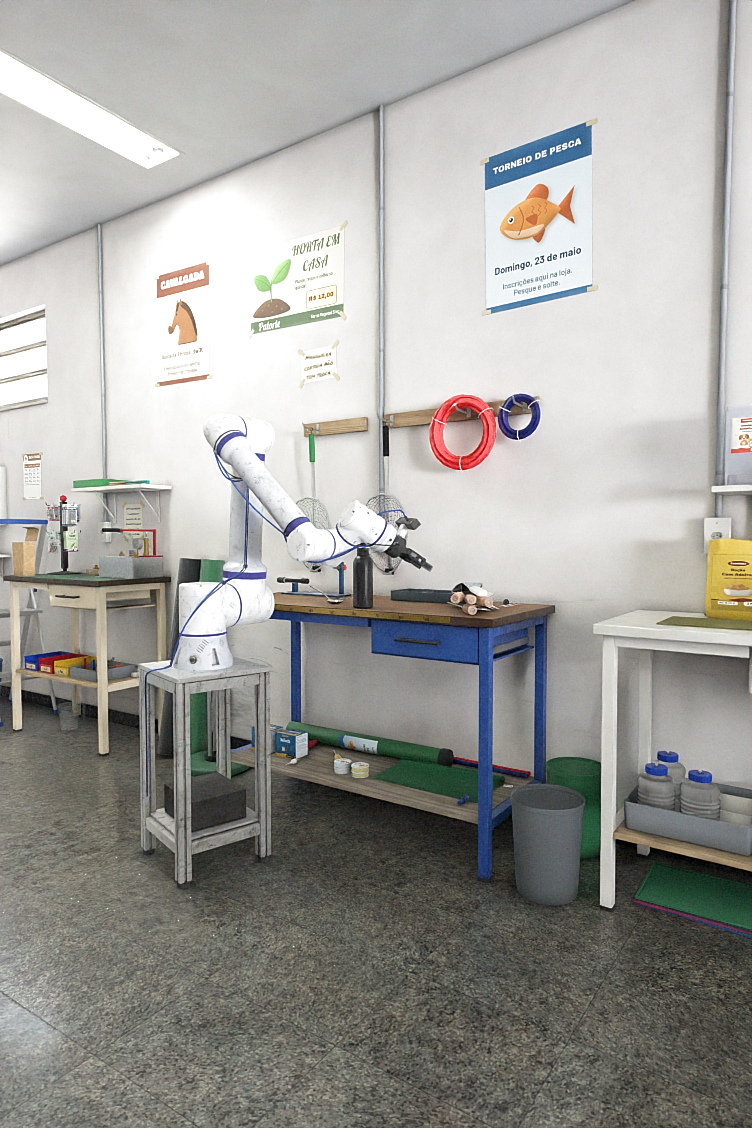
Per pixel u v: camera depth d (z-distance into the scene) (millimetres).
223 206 3594
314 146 3250
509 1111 1385
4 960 1880
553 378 2655
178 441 3858
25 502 4745
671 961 1870
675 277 2402
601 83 2517
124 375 4099
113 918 2080
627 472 2515
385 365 3077
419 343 2977
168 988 1759
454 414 2876
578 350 2598
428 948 1924
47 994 1740
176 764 2242
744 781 2343
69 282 4364
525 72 2673
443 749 2799
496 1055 1532
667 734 2473
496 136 2747
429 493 2977
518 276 2716
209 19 2527
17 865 2419
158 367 3925
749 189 2270
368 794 2548
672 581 2444
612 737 2085
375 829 2702
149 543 4032
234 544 2522
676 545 2432
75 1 2448
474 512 2862
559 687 2688
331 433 3237
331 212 3210
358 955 1893
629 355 2496
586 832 2443
